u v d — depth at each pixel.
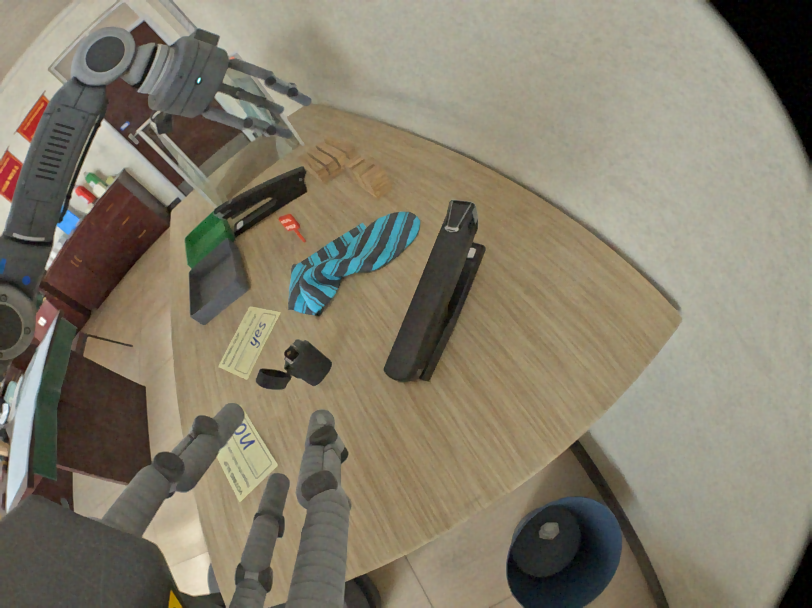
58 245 2.527
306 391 0.352
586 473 0.693
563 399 0.225
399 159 0.465
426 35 0.256
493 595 0.665
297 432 0.335
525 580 0.588
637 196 0.180
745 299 0.095
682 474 0.257
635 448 0.394
